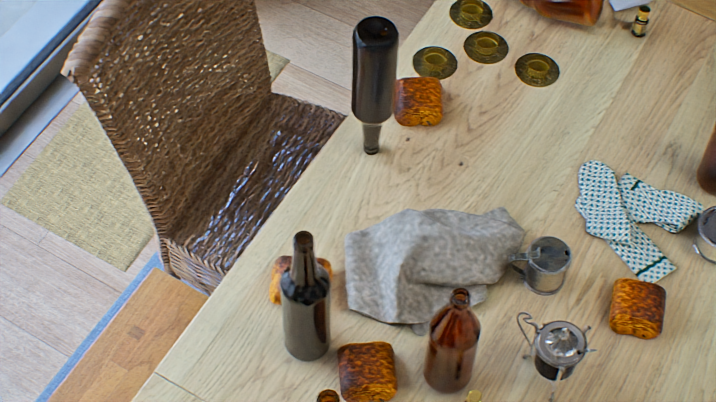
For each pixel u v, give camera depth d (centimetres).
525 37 212.9
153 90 210.8
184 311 213.5
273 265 185.6
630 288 179.3
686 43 212.9
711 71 209.3
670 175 196.2
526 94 205.5
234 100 228.6
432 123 200.4
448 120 202.0
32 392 253.7
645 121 202.5
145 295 215.2
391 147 198.7
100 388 204.7
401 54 210.2
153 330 211.2
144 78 200.2
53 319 263.9
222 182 228.8
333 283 183.9
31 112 296.5
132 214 279.4
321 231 189.2
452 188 194.2
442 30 213.6
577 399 173.2
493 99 204.7
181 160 217.0
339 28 313.6
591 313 181.3
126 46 193.3
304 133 235.9
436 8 216.6
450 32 213.3
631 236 186.4
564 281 184.5
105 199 281.7
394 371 172.6
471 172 196.0
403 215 184.8
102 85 189.4
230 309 181.2
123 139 204.6
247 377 174.8
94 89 187.8
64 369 256.5
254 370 175.5
